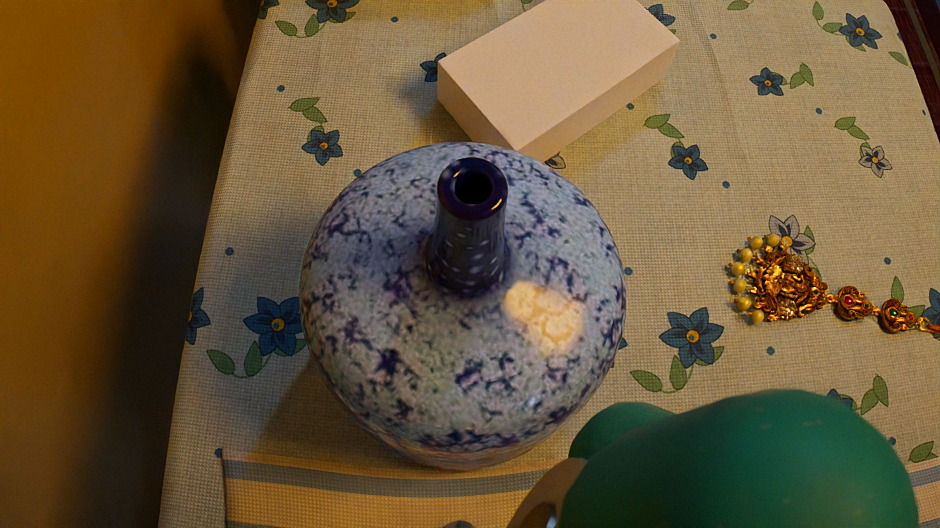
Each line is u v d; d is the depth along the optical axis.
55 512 0.257
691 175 0.322
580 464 0.056
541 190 0.219
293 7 0.360
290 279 0.272
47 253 0.285
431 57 0.350
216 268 0.271
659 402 0.255
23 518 0.231
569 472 0.057
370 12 0.363
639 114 0.340
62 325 0.292
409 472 0.229
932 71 1.532
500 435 0.178
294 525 0.211
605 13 0.339
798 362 0.268
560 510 0.053
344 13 0.361
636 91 0.339
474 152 0.228
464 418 0.176
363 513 0.217
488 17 0.369
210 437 0.228
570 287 0.198
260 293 0.267
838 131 0.344
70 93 0.312
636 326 0.275
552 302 0.194
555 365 0.185
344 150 0.313
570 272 0.201
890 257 0.301
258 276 0.271
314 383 0.247
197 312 0.259
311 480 0.223
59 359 0.285
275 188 0.297
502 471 0.233
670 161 0.326
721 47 0.371
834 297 0.285
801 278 0.290
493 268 0.183
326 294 0.193
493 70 0.312
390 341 0.183
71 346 0.298
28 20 0.273
